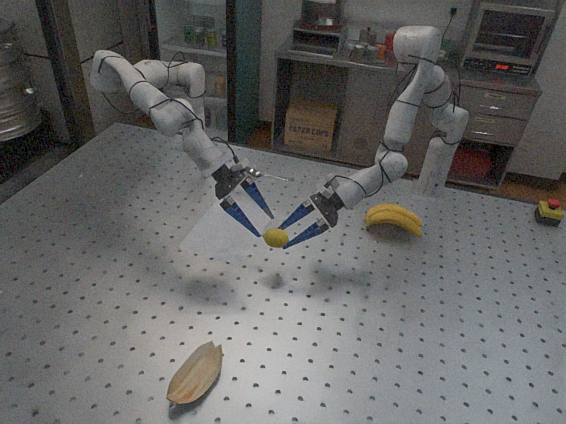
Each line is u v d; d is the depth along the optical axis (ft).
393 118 3.833
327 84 11.360
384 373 3.409
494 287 4.241
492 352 3.634
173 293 3.910
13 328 3.508
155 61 4.733
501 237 4.872
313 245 4.553
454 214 5.184
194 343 3.510
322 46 9.965
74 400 3.113
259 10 10.468
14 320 3.570
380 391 3.284
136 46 11.829
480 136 9.447
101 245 4.340
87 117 10.613
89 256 4.208
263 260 4.325
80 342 3.447
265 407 3.125
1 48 8.724
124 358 3.361
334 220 3.880
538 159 10.734
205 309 3.791
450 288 4.190
